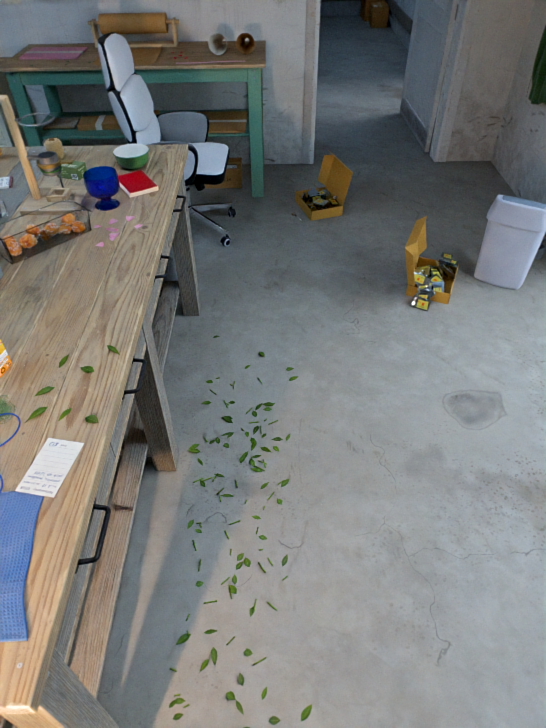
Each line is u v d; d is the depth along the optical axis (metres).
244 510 2.045
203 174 3.112
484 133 4.223
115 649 1.689
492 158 4.334
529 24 3.691
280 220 3.695
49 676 0.939
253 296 3.052
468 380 2.538
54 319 1.480
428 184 4.073
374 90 5.752
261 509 2.048
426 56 4.373
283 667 1.645
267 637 1.709
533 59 3.641
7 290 1.584
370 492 2.096
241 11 3.648
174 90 3.995
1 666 0.840
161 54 3.523
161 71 3.372
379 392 2.489
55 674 0.965
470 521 1.999
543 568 1.863
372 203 3.860
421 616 1.750
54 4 3.616
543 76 3.418
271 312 2.942
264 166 4.354
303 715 1.550
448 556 1.900
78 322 1.469
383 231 3.567
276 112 4.107
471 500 2.064
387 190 4.008
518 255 2.916
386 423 2.352
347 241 3.479
